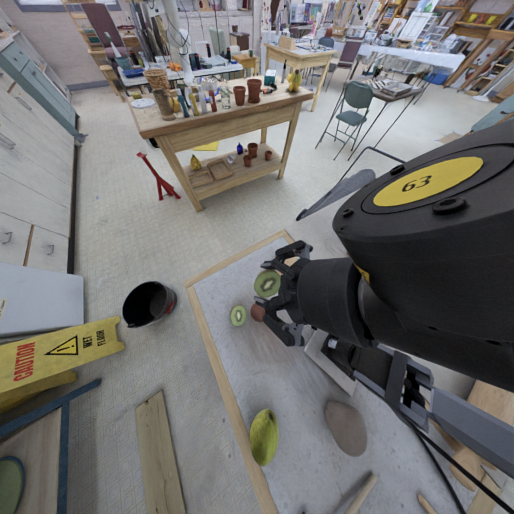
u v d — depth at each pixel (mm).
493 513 705
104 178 1876
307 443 286
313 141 2419
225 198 1734
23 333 769
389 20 4248
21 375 615
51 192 1352
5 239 898
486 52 3394
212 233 1484
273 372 338
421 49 2736
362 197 63
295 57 2192
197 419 842
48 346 724
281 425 297
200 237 1458
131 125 2593
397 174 57
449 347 57
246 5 3571
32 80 1919
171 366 958
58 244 1182
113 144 2277
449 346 57
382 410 310
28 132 1436
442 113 3058
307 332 379
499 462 137
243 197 1747
